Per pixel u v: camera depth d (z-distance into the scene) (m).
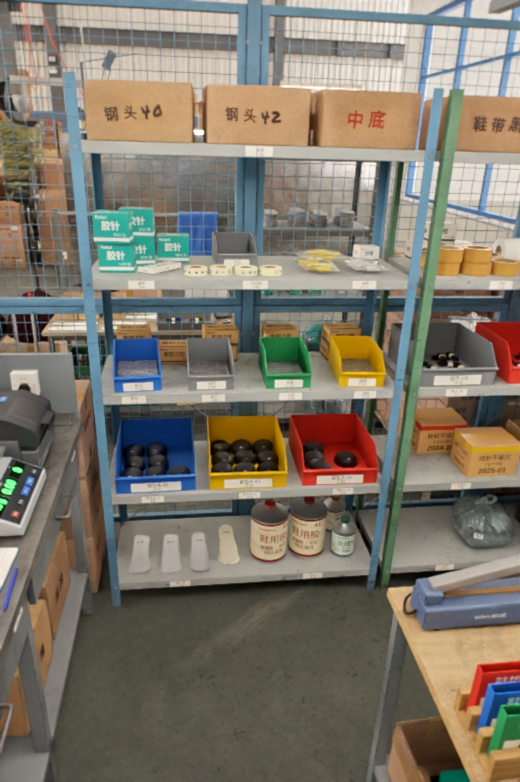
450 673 1.235
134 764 1.841
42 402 1.871
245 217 2.331
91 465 2.425
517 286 2.091
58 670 1.899
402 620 1.373
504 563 1.333
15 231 8.451
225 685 2.120
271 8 2.059
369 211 7.782
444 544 2.720
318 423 2.653
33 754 1.637
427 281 2.039
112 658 2.216
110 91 1.741
